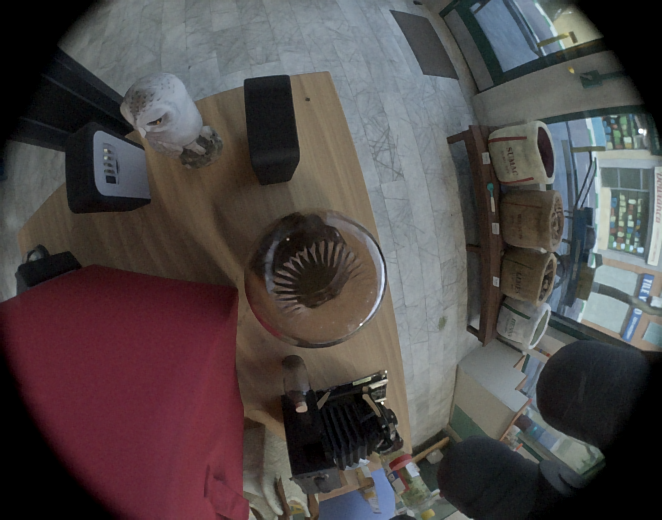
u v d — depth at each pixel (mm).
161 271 235
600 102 320
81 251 182
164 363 98
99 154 108
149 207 215
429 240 1316
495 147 934
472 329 1580
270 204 264
